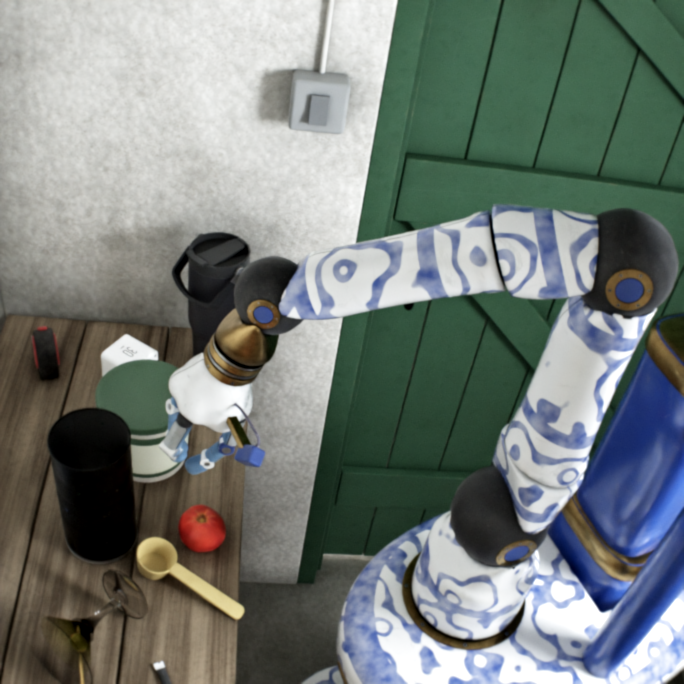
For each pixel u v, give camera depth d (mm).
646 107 1298
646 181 1393
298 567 1992
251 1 1093
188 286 1276
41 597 1036
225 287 1223
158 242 1354
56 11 1085
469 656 967
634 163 1369
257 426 1653
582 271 688
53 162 1245
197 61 1149
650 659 986
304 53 1148
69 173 1260
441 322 1593
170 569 1065
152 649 1007
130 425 1111
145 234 1343
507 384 1711
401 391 1714
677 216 1415
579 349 737
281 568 1992
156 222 1328
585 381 751
